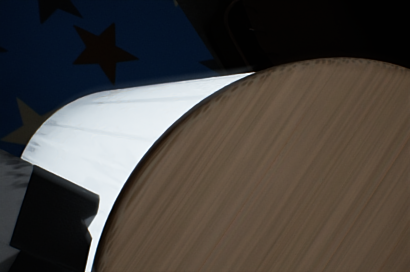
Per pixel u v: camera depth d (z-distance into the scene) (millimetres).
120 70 512
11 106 466
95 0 525
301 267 108
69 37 504
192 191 104
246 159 105
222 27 781
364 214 110
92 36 512
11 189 104
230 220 105
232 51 787
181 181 103
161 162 103
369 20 909
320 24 901
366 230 110
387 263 111
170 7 552
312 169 108
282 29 870
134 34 529
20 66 479
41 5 504
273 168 106
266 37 794
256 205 106
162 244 103
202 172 104
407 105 111
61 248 101
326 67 108
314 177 108
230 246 105
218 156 104
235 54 785
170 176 103
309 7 899
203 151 104
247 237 106
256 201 106
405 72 111
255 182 106
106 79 504
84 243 104
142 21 536
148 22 538
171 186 103
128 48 522
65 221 105
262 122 106
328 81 108
